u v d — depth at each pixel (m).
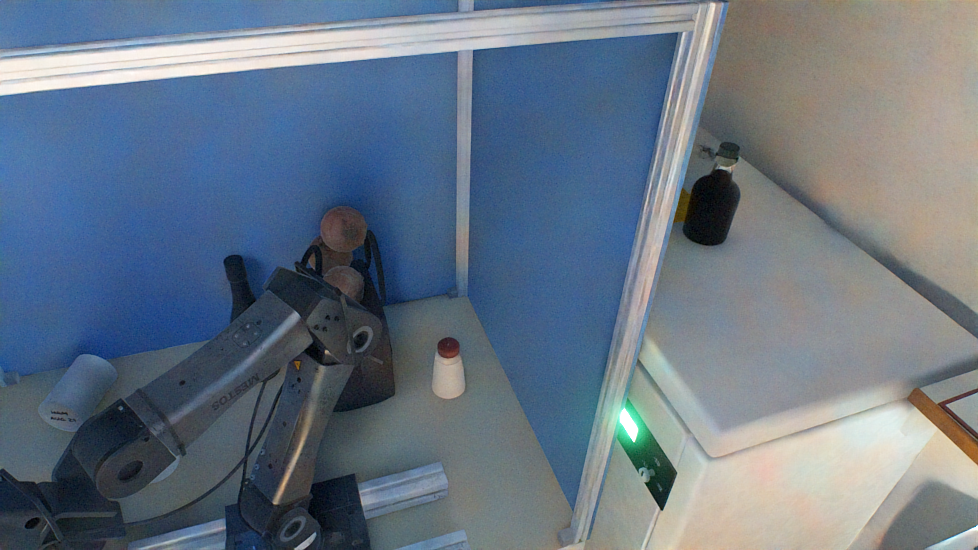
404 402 1.147
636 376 1.188
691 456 1.057
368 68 1.029
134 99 0.942
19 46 0.853
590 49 0.676
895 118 1.337
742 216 1.451
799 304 1.218
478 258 1.241
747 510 1.184
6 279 1.044
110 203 1.025
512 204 0.999
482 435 1.097
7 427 1.075
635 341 0.692
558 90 0.769
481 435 1.097
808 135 1.567
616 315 0.730
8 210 0.979
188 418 0.590
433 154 1.164
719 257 1.327
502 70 0.935
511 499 1.003
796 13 1.531
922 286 1.349
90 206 1.017
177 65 0.380
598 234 0.737
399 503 0.974
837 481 1.252
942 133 1.247
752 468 1.076
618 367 0.711
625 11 0.452
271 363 0.640
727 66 1.794
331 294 0.728
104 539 0.581
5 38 0.842
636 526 1.305
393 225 1.229
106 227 1.047
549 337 0.949
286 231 1.162
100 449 0.556
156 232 1.081
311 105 1.036
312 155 1.089
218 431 1.085
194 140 1.008
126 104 0.943
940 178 1.268
